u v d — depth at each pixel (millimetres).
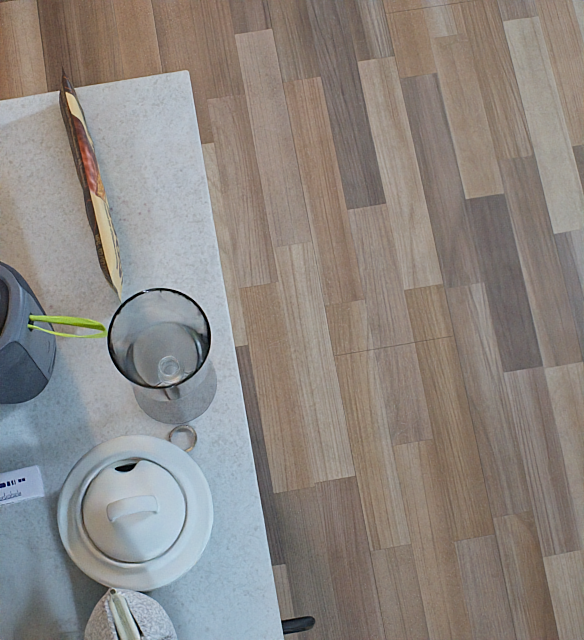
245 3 2121
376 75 2089
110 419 1034
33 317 915
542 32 2109
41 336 955
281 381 1963
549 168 2049
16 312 899
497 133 2064
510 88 2084
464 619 1875
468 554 1899
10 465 1025
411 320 1987
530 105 2076
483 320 1987
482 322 1986
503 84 2085
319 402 1955
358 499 1919
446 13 2117
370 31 2109
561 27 2111
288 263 2010
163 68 2092
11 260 1067
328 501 1918
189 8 2119
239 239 2019
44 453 1027
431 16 2116
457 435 1943
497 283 2002
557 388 1961
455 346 1977
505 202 2035
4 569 1005
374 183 2043
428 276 2005
